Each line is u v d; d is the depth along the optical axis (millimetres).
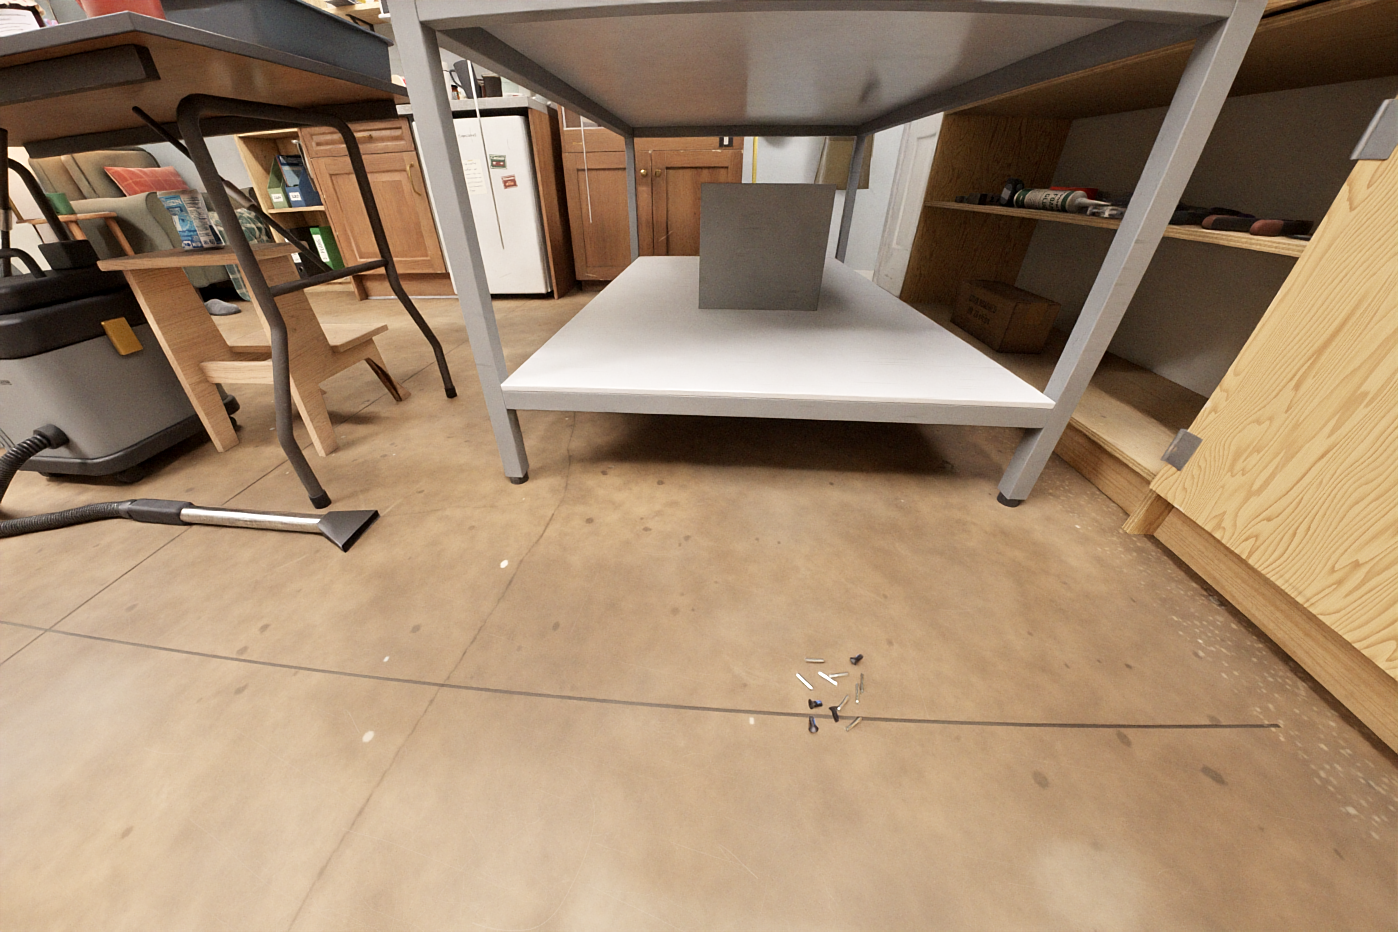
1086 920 341
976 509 823
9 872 356
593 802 433
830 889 371
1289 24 504
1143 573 675
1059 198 1010
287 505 852
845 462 969
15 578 673
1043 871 372
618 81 1026
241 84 677
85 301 802
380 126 1969
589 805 431
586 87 1082
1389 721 432
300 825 409
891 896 365
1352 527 443
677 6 490
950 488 882
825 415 756
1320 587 469
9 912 333
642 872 385
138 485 912
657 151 2090
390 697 525
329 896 364
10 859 364
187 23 564
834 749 473
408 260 2308
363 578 690
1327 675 493
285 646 582
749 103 1319
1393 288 411
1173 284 1064
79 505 849
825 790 439
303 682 539
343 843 398
